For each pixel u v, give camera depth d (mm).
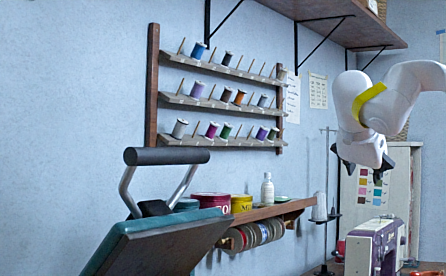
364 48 2493
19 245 894
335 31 2141
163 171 1274
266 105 1757
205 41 1450
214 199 1262
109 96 1126
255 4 1725
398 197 2152
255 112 1587
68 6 1032
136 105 1201
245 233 1394
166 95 1234
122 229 636
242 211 1363
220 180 1492
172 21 1332
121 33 1167
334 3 1716
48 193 965
